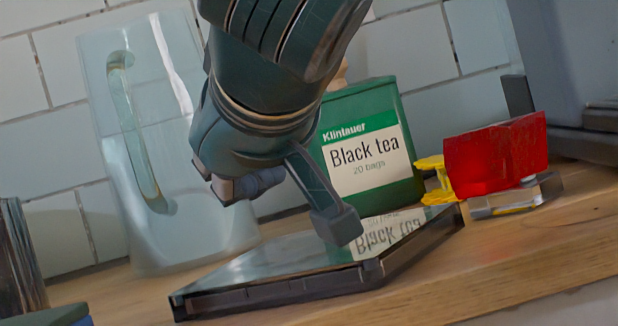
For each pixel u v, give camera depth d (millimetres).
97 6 1211
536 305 774
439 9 1240
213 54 643
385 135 1068
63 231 1220
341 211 682
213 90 679
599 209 827
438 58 1243
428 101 1245
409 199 1074
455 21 1242
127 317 918
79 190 1219
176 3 1217
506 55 1249
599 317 778
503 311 773
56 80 1211
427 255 834
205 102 706
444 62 1244
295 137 706
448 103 1246
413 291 753
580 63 994
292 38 579
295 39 579
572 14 991
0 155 1211
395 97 1070
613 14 994
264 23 581
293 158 706
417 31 1240
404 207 1076
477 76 1248
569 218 825
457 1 1242
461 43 1244
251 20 583
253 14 581
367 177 1067
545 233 798
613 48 995
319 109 718
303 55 581
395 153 1070
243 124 676
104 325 911
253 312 807
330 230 686
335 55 601
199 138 705
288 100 639
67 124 1215
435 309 755
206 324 811
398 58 1239
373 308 751
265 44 589
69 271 1223
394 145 1069
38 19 1207
